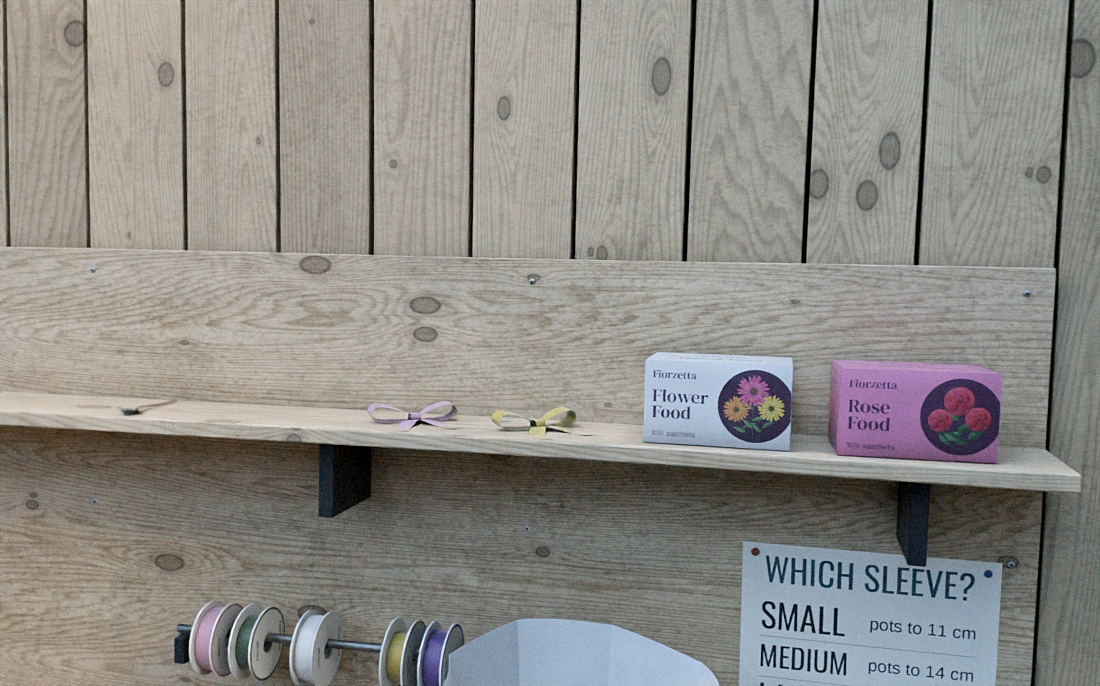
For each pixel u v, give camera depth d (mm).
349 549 1445
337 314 1422
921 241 1267
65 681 1563
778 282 1288
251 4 1434
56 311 1517
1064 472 1090
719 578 1333
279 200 1458
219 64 1451
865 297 1267
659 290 1321
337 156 1423
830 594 1304
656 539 1347
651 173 1330
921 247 1267
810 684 1318
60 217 1526
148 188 1490
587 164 1347
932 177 1258
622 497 1353
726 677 1341
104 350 1505
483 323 1377
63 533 1544
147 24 1471
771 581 1319
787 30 1282
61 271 1510
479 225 1387
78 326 1511
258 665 1374
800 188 1293
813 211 1291
